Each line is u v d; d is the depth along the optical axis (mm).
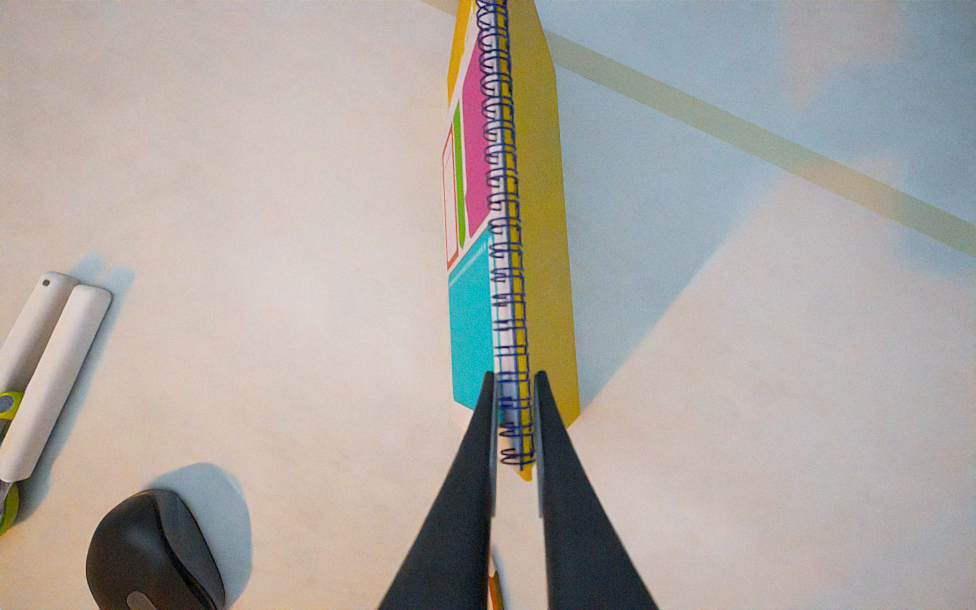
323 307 359
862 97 352
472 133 228
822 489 325
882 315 335
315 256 364
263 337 359
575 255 352
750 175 351
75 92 390
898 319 334
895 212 342
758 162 352
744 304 341
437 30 377
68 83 391
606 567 114
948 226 339
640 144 358
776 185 349
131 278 370
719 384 336
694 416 335
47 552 351
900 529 320
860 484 324
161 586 310
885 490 323
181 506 343
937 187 342
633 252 350
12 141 389
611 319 346
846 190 345
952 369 329
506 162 180
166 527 320
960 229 338
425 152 367
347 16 383
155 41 391
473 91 223
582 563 115
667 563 326
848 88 353
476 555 119
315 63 380
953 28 354
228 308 363
